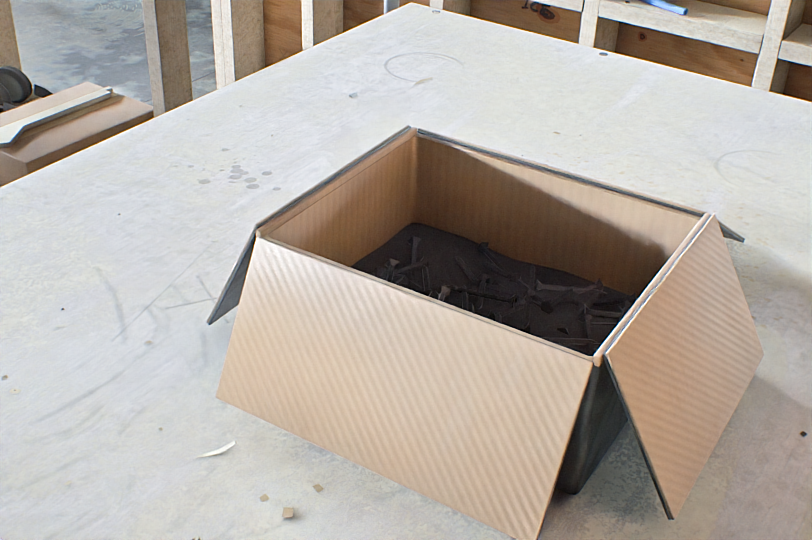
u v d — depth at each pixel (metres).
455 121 0.742
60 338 0.510
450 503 0.418
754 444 0.463
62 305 0.533
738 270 0.586
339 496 0.426
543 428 0.400
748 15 2.245
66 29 3.597
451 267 0.543
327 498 0.425
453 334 0.417
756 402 0.488
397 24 0.909
